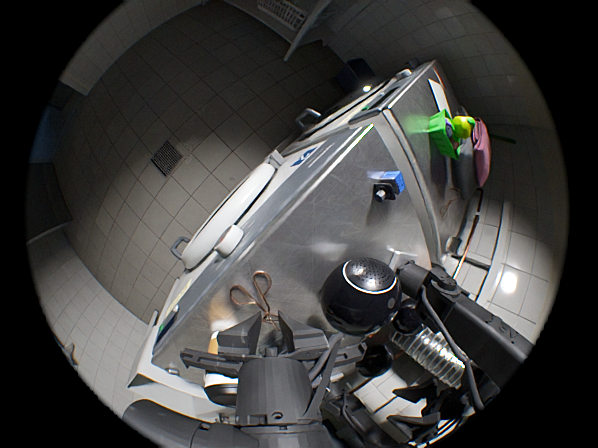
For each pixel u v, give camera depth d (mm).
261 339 204
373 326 140
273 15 625
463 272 375
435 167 293
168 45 577
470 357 59
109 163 646
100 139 553
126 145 691
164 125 791
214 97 880
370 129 207
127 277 809
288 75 1020
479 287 285
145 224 853
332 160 204
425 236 408
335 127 381
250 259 178
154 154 805
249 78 930
